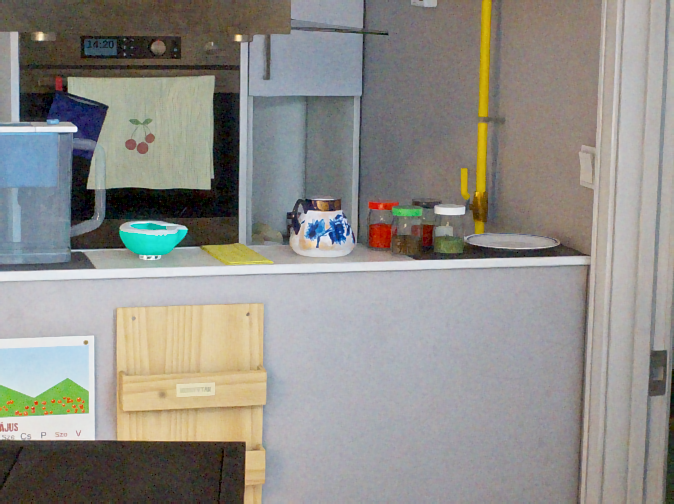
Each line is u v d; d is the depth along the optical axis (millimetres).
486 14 3692
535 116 3579
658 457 3306
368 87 4762
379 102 4664
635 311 3240
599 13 3255
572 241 3407
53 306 3075
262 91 4729
